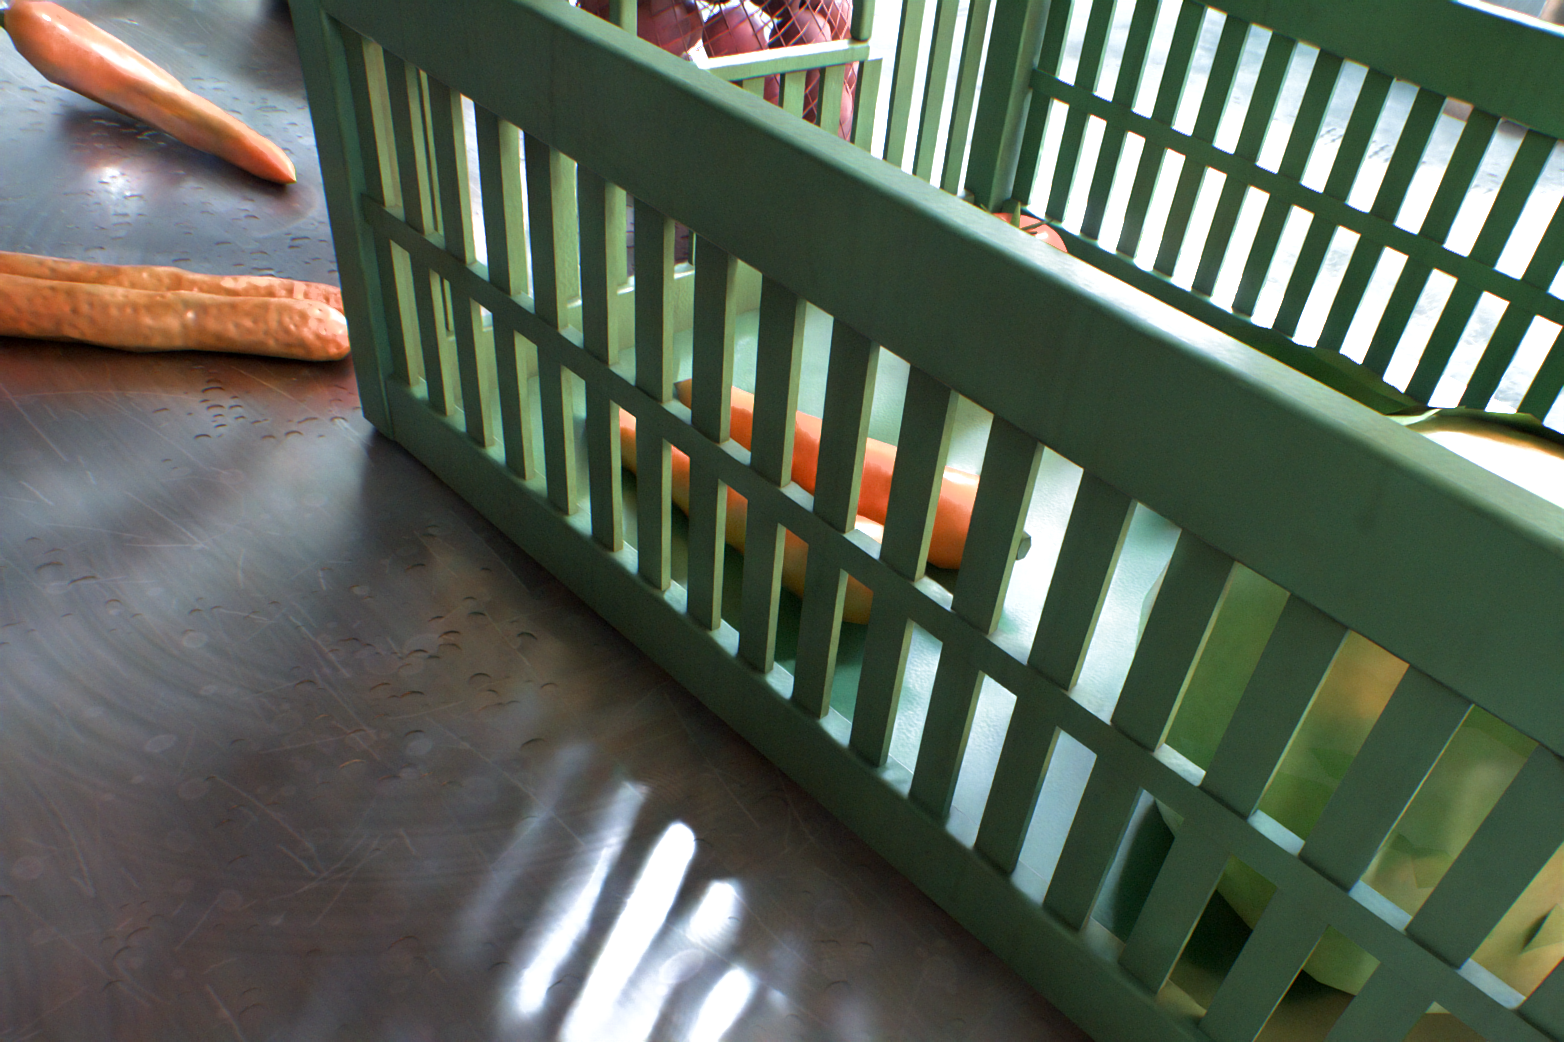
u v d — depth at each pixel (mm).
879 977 297
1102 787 252
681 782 333
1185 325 195
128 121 583
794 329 257
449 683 347
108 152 556
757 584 309
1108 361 200
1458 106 1582
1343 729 247
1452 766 238
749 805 331
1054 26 544
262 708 330
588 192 286
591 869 308
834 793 321
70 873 284
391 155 364
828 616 293
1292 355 466
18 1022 257
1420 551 177
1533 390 471
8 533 364
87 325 431
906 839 307
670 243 276
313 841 301
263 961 276
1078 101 551
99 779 305
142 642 341
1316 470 183
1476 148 448
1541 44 415
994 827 284
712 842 320
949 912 308
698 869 313
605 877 307
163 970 270
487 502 391
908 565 264
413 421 403
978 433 481
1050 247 210
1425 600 180
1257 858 229
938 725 282
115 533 371
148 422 415
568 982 284
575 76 264
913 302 224
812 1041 282
